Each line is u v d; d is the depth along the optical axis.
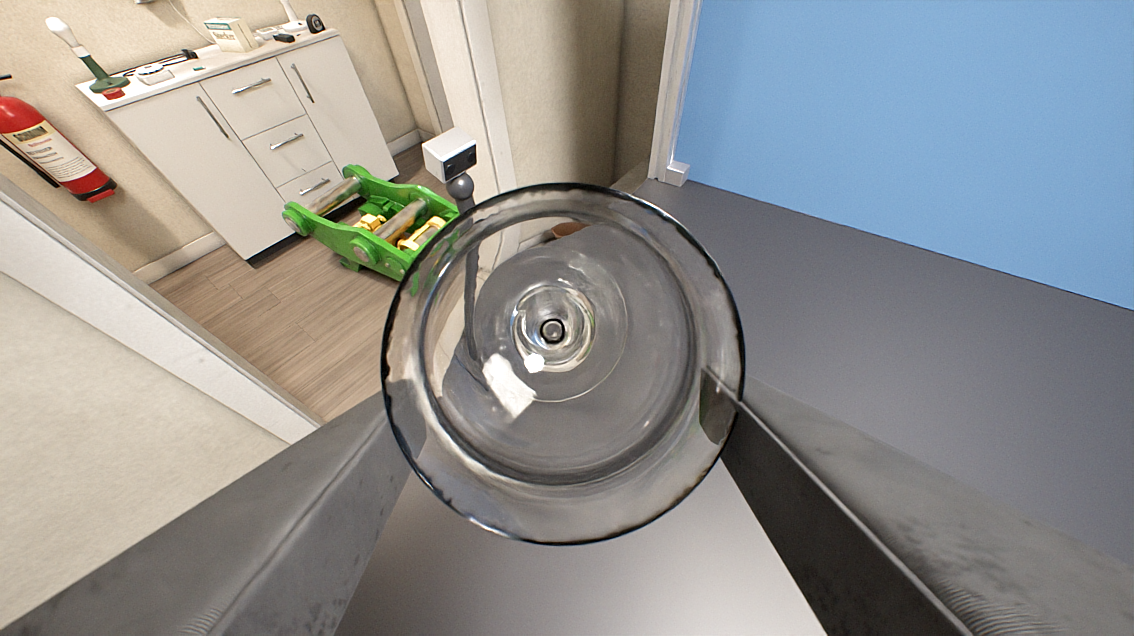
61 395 0.720
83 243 0.701
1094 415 0.482
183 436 0.924
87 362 0.727
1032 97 0.497
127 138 1.604
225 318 1.880
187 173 1.691
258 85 1.738
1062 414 0.486
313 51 1.834
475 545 0.434
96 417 0.777
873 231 0.710
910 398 0.511
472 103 1.144
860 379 0.532
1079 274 0.583
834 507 0.056
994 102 0.519
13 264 0.595
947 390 0.515
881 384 0.526
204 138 1.681
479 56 1.044
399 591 0.411
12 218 0.574
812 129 0.660
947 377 0.526
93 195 1.668
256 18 1.923
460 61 1.065
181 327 0.818
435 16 1.018
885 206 0.672
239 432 1.031
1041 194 0.551
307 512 0.060
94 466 0.813
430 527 0.448
